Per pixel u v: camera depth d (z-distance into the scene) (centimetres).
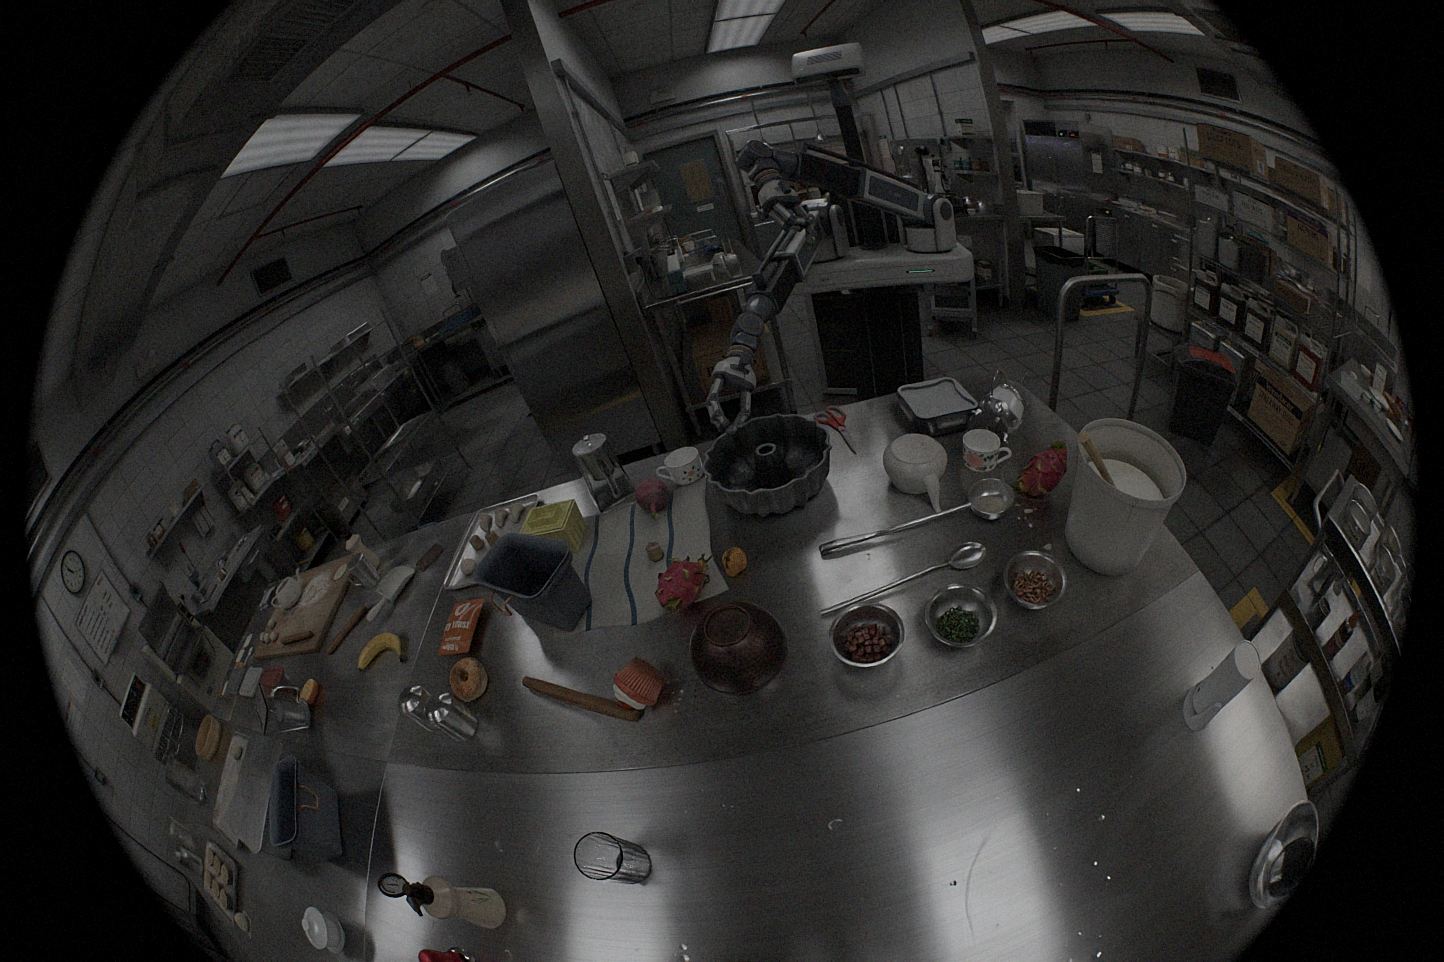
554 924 38.4
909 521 76.9
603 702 64.9
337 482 354.6
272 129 91.9
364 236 428.0
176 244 79.9
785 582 77.5
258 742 56.2
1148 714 37.3
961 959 24.9
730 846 45.7
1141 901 18.0
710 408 91.2
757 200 767.9
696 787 53.4
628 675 62.4
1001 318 310.3
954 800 42.1
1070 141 318.2
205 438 202.4
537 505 117.7
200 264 147.2
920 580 69.6
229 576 182.0
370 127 187.8
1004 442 88.0
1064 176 368.3
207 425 204.9
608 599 85.0
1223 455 137.7
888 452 84.8
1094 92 257.2
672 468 103.3
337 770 61.1
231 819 35.9
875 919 33.3
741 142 426.1
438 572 107.0
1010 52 314.2
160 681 103.7
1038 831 34.1
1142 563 54.5
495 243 179.7
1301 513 84.5
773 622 65.6
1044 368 242.1
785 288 103.5
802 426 98.4
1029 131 386.2
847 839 42.8
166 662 111.4
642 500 97.7
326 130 144.2
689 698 64.9
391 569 106.1
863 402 113.9
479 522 114.9
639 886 42.8
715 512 96.4
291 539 303.1
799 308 418.5
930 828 40.5
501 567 84.5
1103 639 49.2
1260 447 125.5
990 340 285.4
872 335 153.2
